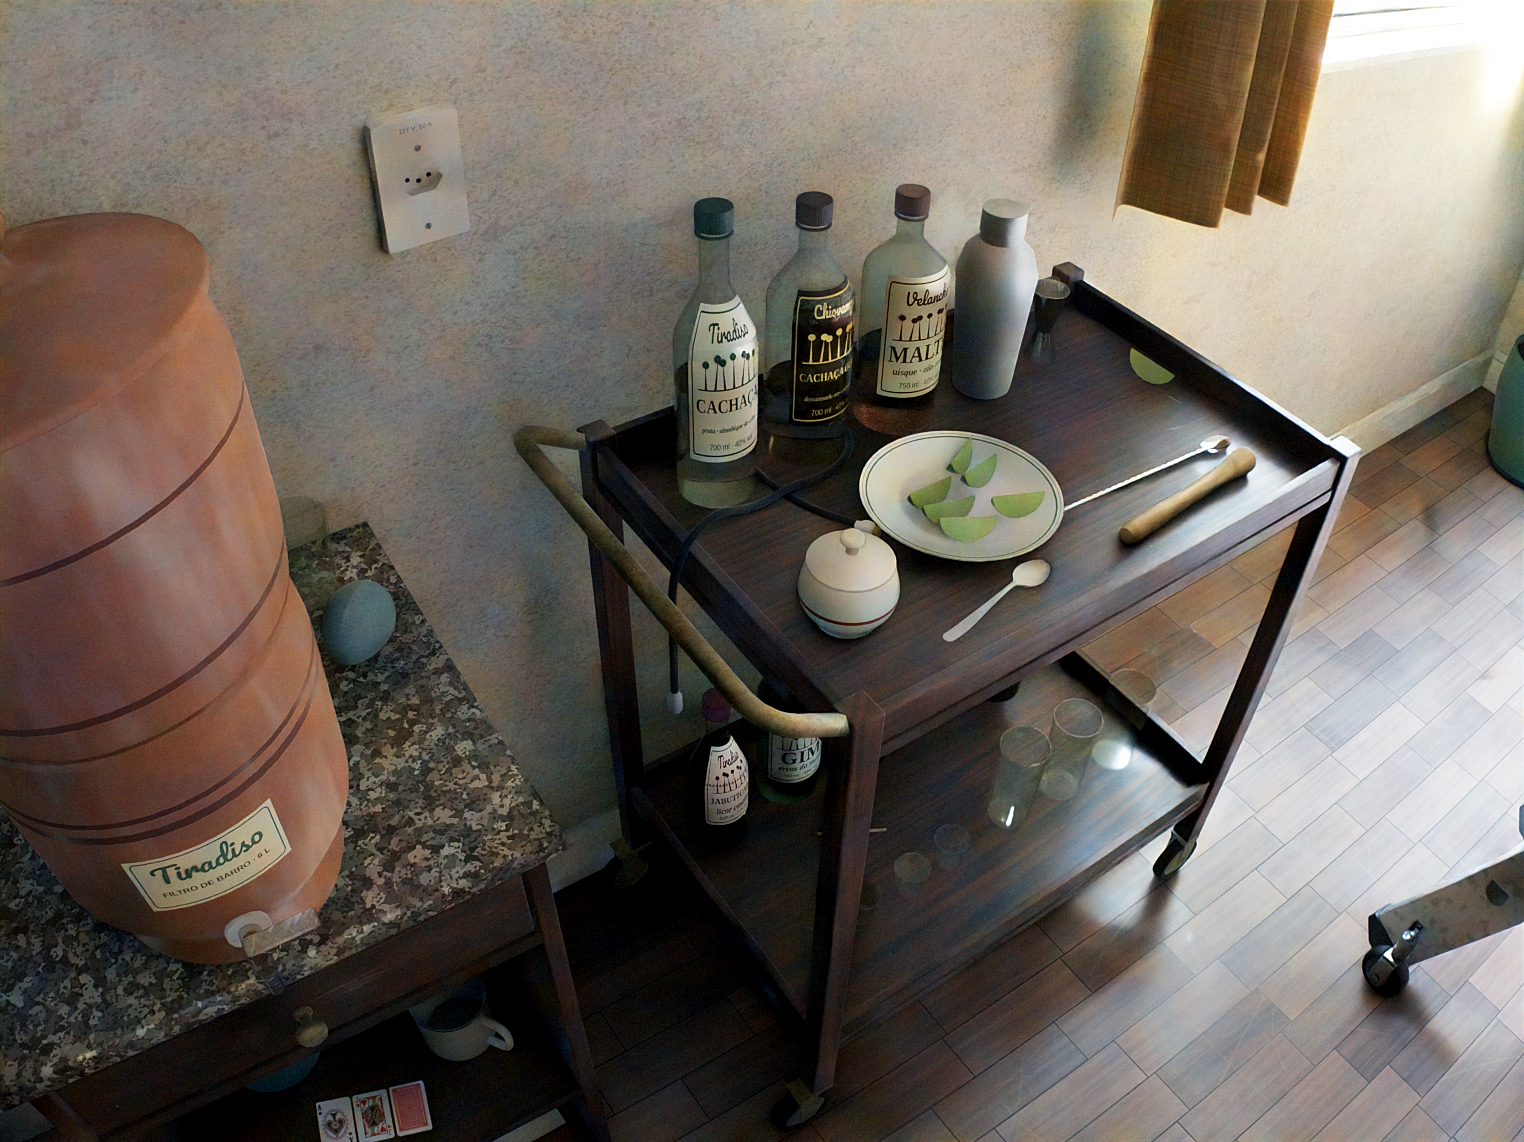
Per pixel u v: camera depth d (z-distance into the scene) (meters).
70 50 0.731
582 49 0.978
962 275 1.208
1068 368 1.349
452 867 0.837
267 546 0.624
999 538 1.118
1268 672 1.400
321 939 0.787
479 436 1.162
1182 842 1.631
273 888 0.714
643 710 1.565
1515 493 2.415
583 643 1.424
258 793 0.664
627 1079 1.464
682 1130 1.416
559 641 1.398
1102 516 1.157
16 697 0.528
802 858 1.488
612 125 1.041
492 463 1.191
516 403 1.165
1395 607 2.135
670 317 1.213
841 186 1.237
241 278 0.921
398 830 0.858
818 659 1.011
